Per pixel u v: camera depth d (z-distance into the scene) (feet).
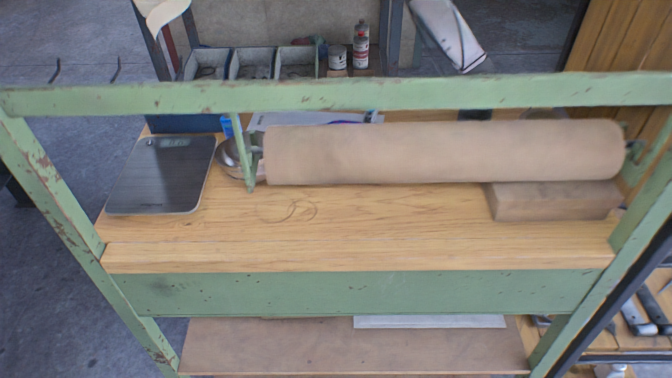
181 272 2.440
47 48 10.510
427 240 2.409
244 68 8.221
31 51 10.426
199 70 8.218
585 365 4.304
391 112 3.259
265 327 3.700
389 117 3.216
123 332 5.265
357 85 1.634
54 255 6.115
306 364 3.467
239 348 3.577
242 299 2.674
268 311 2.775
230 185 2.762
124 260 2.376
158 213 2.536
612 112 2.679
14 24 11.526
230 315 2.815
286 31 8.802
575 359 3.199
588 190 2.368
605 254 2.308
